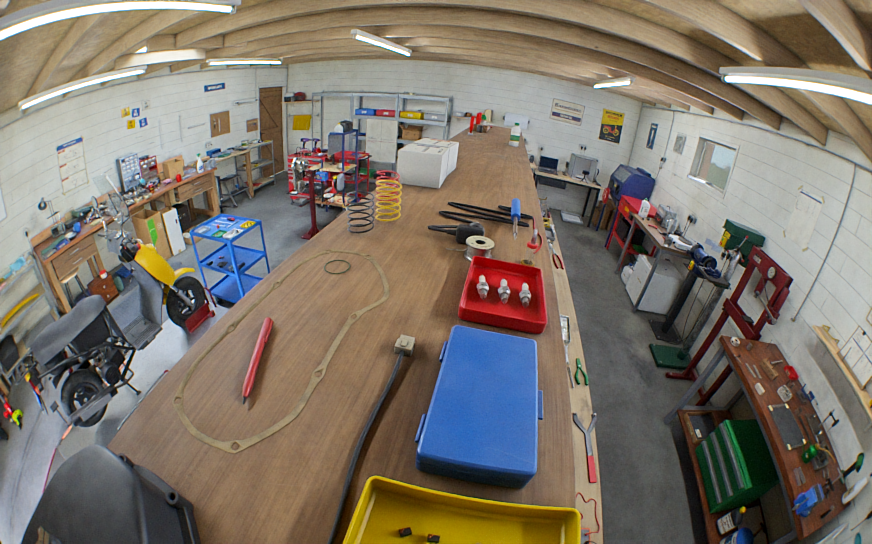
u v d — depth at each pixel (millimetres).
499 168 1255
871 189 629
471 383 297
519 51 2806
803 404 1004
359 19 1896
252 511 180
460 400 278
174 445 203
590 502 789
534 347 348
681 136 3312
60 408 1043
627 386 2350
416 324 415
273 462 225
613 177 4696
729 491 1039
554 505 221
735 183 2259
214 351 317
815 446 654
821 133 1004
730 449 1197
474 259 547
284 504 194
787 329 1427
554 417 307
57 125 1325
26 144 934
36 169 1194
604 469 1699
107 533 66
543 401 325
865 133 496
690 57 1165
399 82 5323
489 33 2298
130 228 2939
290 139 6244
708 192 2748
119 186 2593
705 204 2802
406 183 926
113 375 1214
